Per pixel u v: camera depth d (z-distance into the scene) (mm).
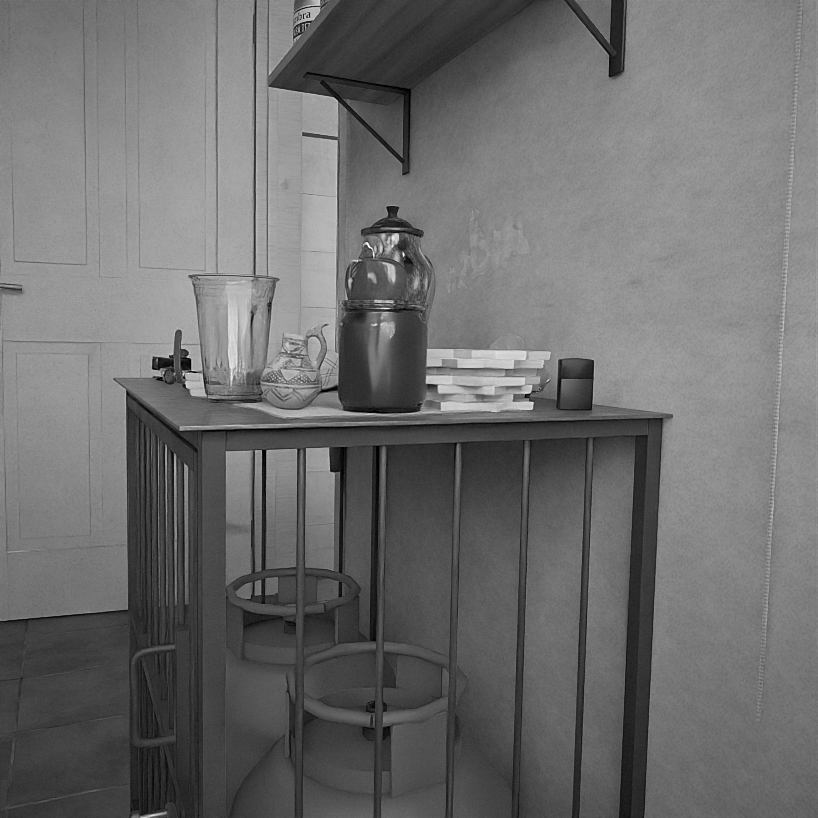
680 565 820
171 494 898
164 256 2429
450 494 1303
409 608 1465
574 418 771
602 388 934
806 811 685
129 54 2353
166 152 2406
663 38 831
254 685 1176
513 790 807
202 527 643
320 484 2858
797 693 691
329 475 2870
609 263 918
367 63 1293
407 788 863
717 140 765
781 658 706
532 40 1059
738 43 740
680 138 811
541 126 1042
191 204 2443
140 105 2371
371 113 1603
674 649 830
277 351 2619
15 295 2296
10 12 2236
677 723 828
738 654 751
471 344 1229
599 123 931
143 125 2378
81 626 2346
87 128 2332
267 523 2642
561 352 1009
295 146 2588
